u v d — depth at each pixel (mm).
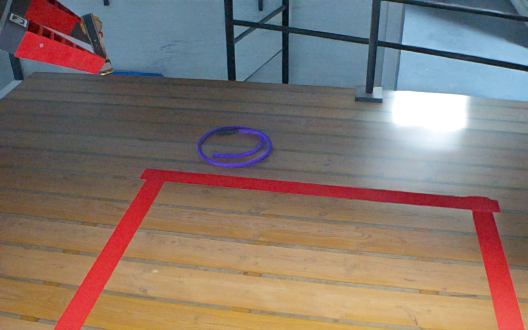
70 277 778
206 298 742
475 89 3240
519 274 763
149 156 1044
